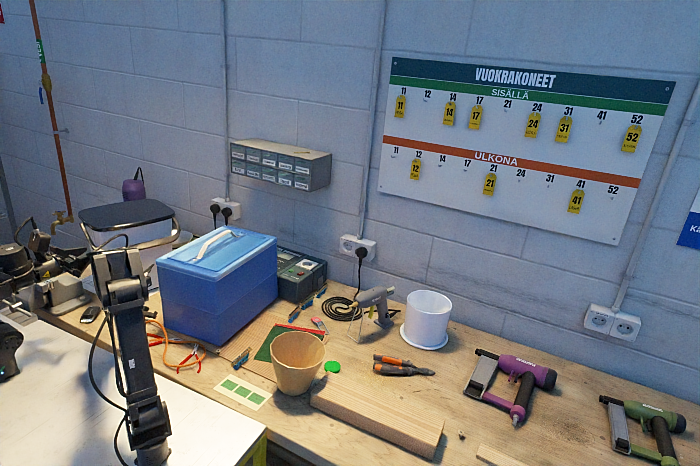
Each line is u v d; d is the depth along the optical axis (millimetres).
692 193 1176
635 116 1172
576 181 1284
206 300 1298
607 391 1325
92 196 2458
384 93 1486
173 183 2116
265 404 1162
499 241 1458
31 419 1020
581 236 1324
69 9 2077
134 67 1997
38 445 959
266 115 1740
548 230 1375
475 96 1342
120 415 1048
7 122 2623
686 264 1232
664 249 1246
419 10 1353
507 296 1504
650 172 1205
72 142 2389
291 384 1162
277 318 1520
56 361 1198
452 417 1175
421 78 1401
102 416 1042
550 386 1278
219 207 1957
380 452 1054
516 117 1306
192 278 1291
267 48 1644
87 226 1503
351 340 1447
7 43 2382
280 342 1230
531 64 1257
